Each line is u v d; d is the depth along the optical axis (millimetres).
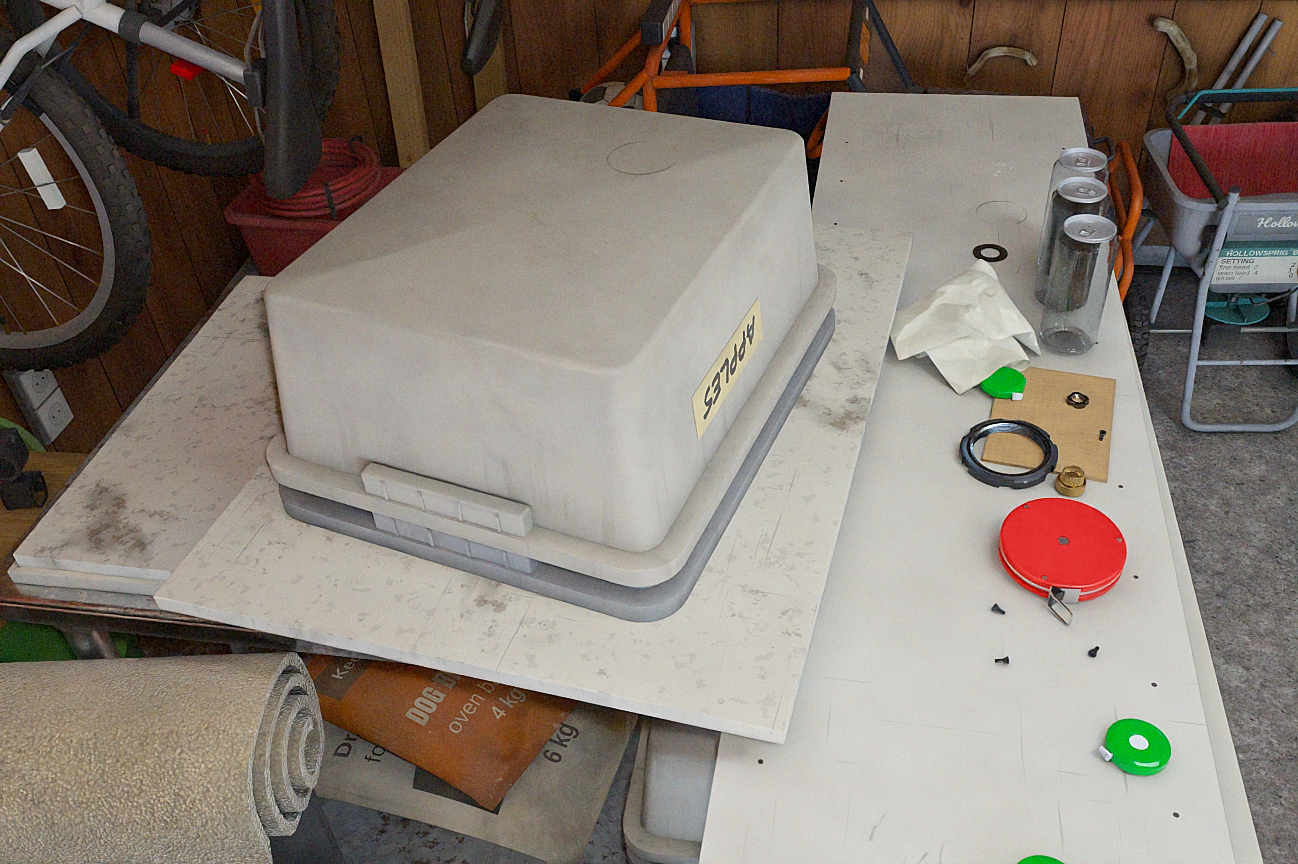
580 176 1148
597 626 1022
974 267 1395
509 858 1614
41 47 1594
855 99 1946
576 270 1013
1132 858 883
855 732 985
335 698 1631
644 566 981
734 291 1070
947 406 1311
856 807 931
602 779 1652
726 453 1086
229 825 1058
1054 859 874
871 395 1249
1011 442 1251
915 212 1647
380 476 1055
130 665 1146
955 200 1666
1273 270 2538
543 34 3251
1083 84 3074
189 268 2984
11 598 1222
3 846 1067
